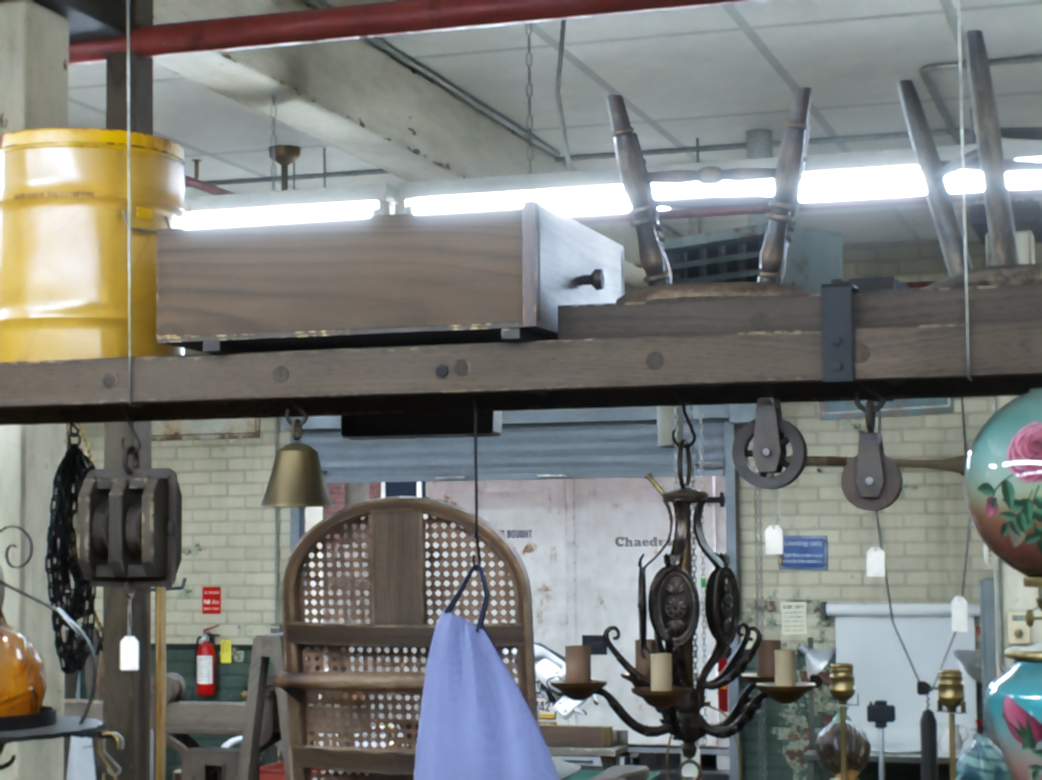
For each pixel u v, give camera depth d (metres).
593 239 3.018
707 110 7.204
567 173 5.311
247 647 11.512
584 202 5.278
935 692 10.259
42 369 2.994
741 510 10.665
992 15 5.911
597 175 5.279
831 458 10.453
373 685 3.064
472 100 6.928
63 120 4.426
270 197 5.573
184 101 6.978
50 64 4.381
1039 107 7.203
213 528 11.628
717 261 7.307
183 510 11.700
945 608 10.216
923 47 6.294
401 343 2.948
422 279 2.786
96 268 3.071
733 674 2.785
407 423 3.301
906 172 5.104
